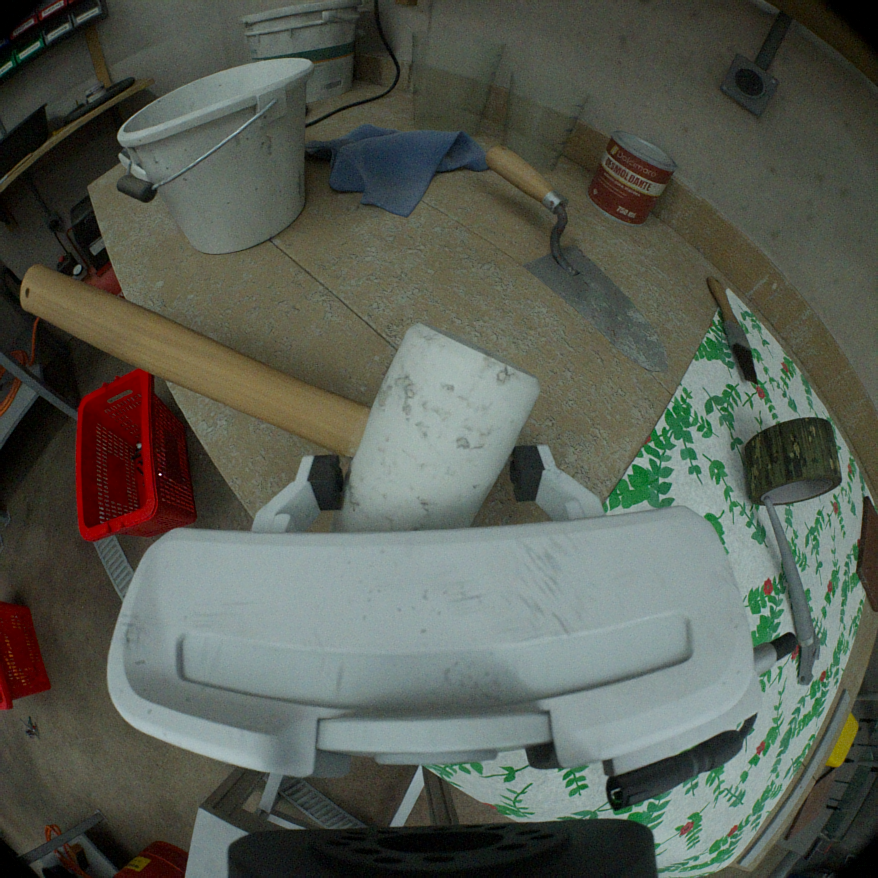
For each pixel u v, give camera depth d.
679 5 0.147
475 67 0.459
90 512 0.724
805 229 0.279
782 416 0.338
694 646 0.073
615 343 0.334
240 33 0.616
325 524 0.252
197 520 1.021
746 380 0.326
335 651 0.082
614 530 0.105
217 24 0.582
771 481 0.235
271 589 0.093
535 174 0.309
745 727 0.059
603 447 0.294
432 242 0.360
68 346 1.178
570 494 0.129
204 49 0.661
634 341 0.338
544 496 0.143
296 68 0.228
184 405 0.271
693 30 0.172
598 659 0.077
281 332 0.304
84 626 0.807
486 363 0.120
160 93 0.707
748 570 0.262
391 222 0.368
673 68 0.251
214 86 0.231
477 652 0.082
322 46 0.401
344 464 0.269
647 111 0.344
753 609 0.249
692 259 0.425
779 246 0.336
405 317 0.320
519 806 0.199
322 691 0.074
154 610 0.082
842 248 0.239
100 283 0.933
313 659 0.081
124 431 0.998
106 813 0.471
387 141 0.369
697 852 0.137
